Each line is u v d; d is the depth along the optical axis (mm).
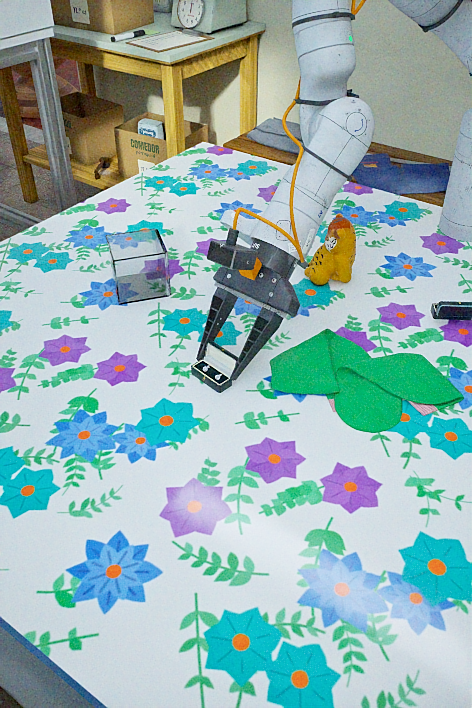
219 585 597
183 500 673
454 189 1066
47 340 886
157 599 586
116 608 580
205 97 2694
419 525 649
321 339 863
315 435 746
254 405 785
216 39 2163
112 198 1230
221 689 525
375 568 611
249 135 2331
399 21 2077
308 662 542
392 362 834
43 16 1783
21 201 2966
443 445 733
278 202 791
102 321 920
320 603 583
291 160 2199
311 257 1058
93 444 735
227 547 629
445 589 594
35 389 808
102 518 656
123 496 677
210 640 556
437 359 853
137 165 2562
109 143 2765
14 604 583
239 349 870
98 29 2236
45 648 551
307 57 771
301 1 755
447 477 697
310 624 568
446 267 1033
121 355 860
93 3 2189
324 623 568
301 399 793
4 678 1069
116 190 1257
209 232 1125
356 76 2258
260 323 797
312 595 589
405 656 546
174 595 589
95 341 884
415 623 568
